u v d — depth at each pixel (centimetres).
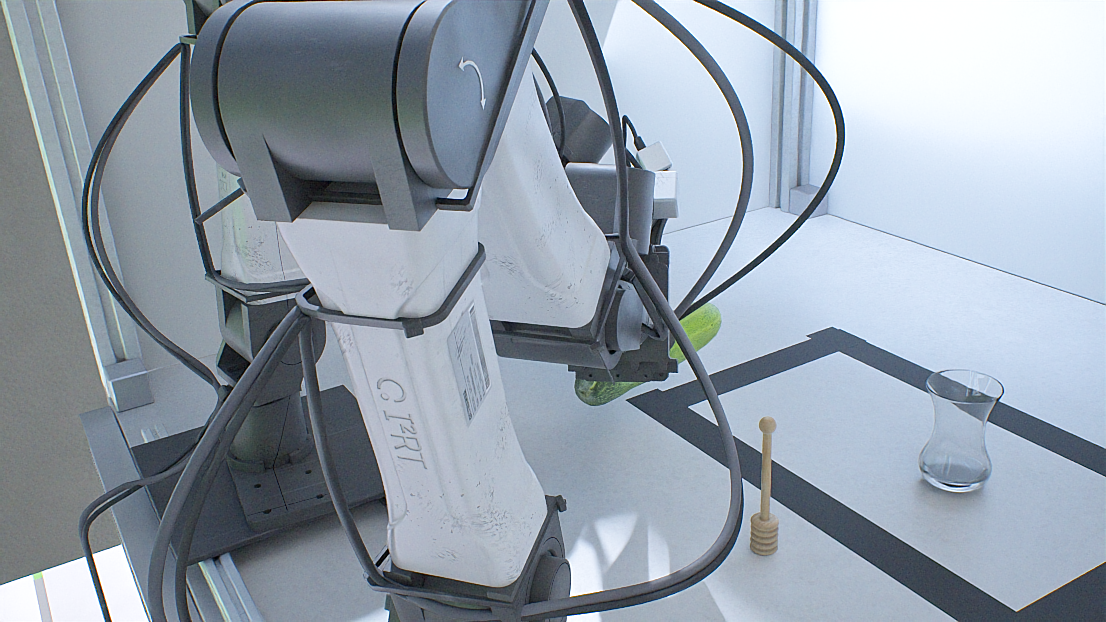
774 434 89.3
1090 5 103.0
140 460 86.3
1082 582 69.3
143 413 99.8
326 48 32.6
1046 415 89.6
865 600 68.9
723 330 109.6
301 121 33.2
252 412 79.7
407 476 43.4
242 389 39.3
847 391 95.6
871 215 135.8
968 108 118.5
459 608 47.2
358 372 40.6
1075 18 104.7
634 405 95.5
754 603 69.3
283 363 78.4
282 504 77.2
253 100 33.6
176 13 98.5
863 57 130.1
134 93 75.6
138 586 80.9
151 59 98.7
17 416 210.5
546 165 47.6
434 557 46.4
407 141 32.2
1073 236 111.1
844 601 68.9
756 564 73.1
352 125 32.6
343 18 33.0
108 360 101.9
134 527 82.4
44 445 215.2
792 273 123.3
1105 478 80.3
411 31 31.7
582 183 61.4
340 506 44.8
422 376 39.5
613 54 125.5
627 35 125.6
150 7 97.2
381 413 41.4
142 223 103.2
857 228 136.6
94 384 216.5
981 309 110.6
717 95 135.9
